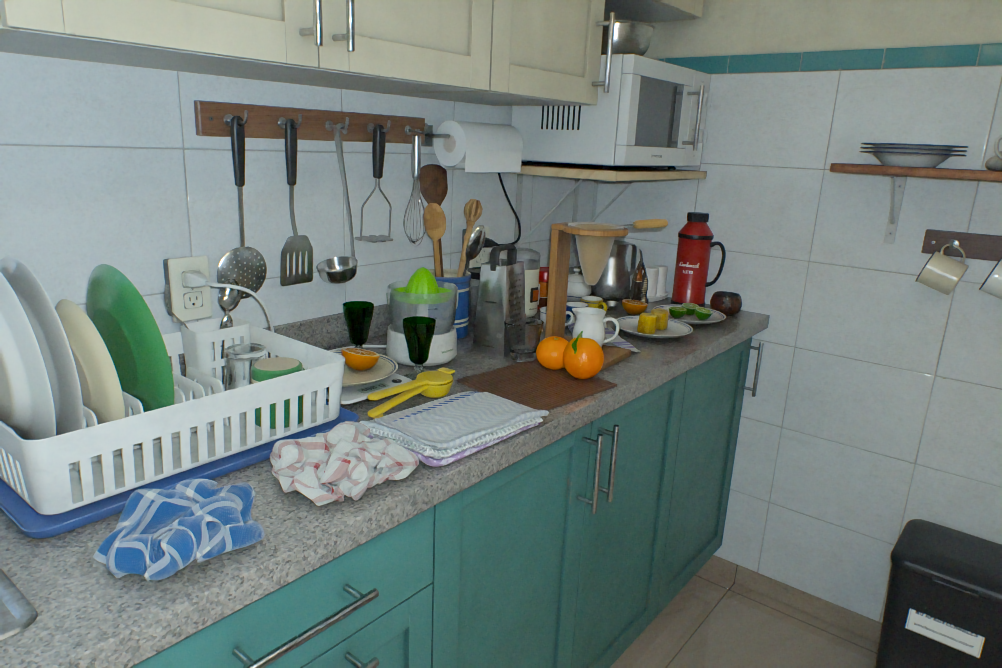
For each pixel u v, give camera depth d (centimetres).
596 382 136.4
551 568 137.6
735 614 209.5
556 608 142.9
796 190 191.6
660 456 170.6
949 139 167.5
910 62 169.5
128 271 118.0
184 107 119.7
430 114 165.3
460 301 161.4
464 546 112.4
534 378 137.2
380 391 114.9
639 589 177.8
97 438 80.8
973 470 177.1
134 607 67.4
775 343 203.2
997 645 154.9
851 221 184.3
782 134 191.2
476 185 183.4
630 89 162.5
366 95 149.4
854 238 184.6
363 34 108.1
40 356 77.5
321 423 107.9
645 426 159.7
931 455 182.6
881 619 198.5
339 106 144.6
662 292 216.7
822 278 191.6
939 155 155.1
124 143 113.3
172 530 72.9
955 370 175.6
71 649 61.6
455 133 159.3
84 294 113.2
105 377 87.2
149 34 83.1
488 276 148.9
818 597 209.1
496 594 123.2
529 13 138.2
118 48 87.5
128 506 78.5
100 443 81.3
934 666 164.6
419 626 105.9
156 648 66.8
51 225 107.5
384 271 163.9
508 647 130.4
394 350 142.2
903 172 155.9
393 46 112.2
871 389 188.9
